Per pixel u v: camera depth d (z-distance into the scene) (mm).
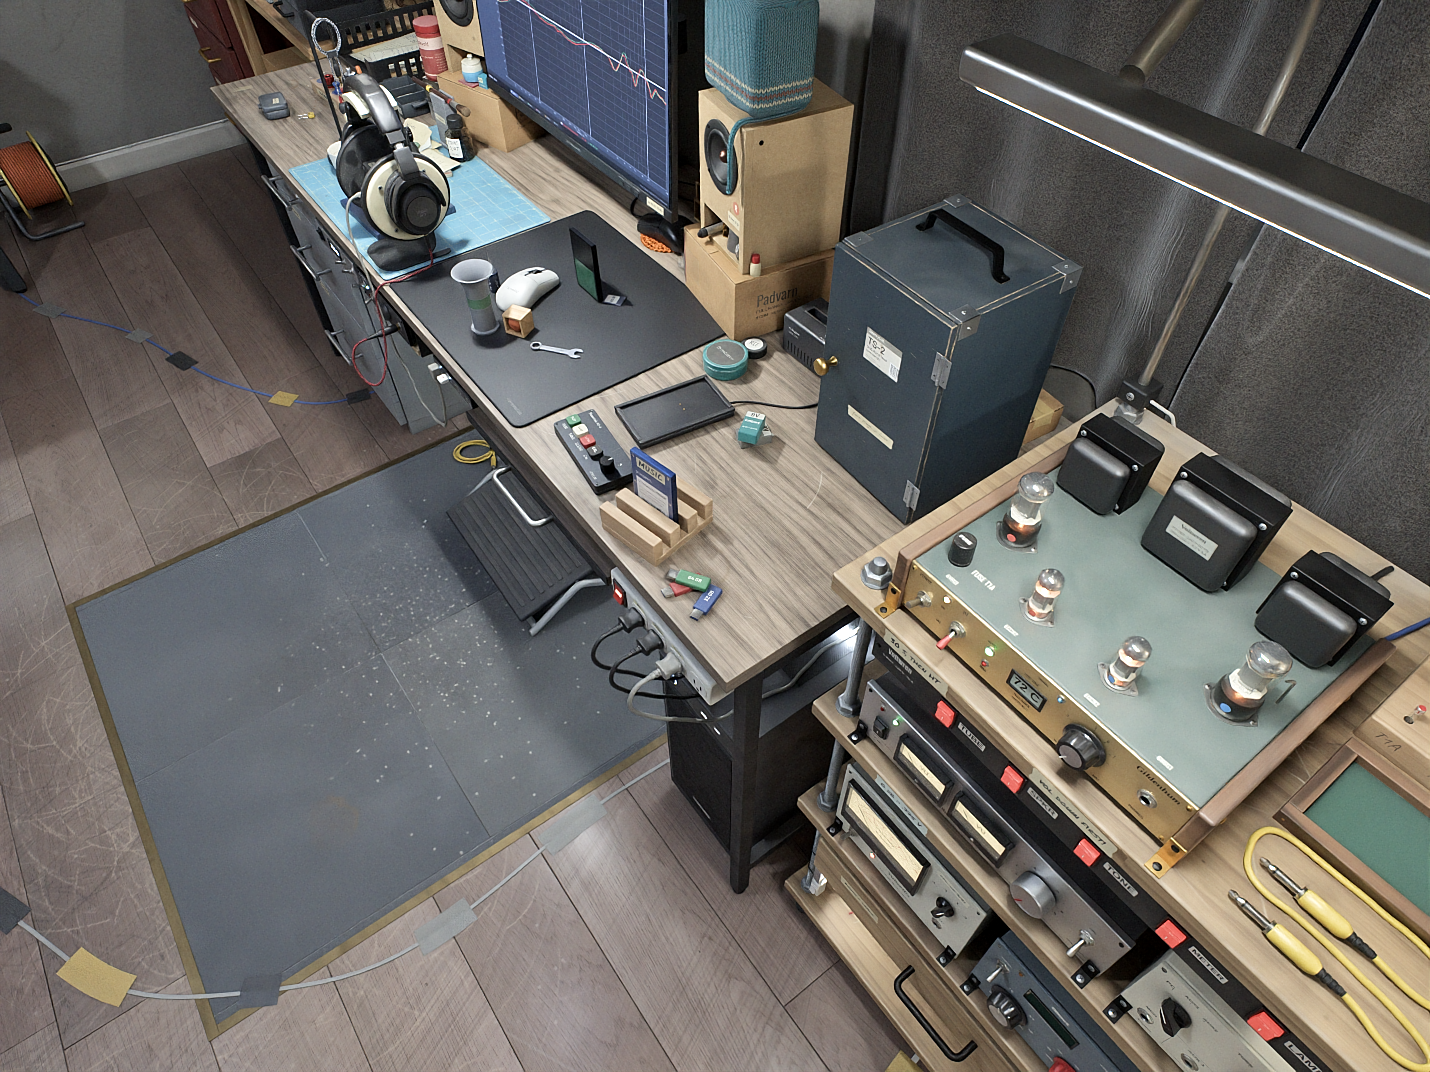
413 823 1646
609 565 1218
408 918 1536
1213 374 980
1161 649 709
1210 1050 737
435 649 1893
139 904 1553
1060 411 1211
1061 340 1188
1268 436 1000
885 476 1111
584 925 1528
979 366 972
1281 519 686
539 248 1539
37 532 2111
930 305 919
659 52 1208
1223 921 642
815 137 1195
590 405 1279
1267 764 640
